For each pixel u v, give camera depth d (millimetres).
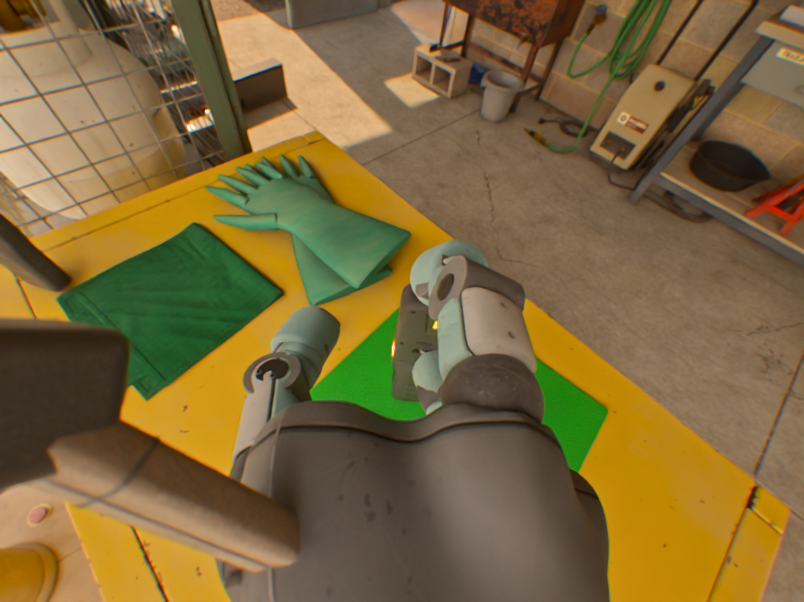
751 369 1523
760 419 1398
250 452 79
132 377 394
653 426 419
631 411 427
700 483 388
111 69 583
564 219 1952
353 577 59
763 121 1892
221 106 618
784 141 1872
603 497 371
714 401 1424
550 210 1983
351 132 2228
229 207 554
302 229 485
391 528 64
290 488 66
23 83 520
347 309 470
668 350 1539
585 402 425
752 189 1885
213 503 52
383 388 412
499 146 2287
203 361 414
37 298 440
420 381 180
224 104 619
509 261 1744
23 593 695
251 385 133
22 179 600
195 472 51
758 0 1628
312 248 472
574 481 94
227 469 355
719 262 1871
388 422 83
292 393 135
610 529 356
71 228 504
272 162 623
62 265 469
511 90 2231
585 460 390
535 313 494
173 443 364
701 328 1620
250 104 2229
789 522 1200
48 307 434
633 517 363
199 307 448
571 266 1762
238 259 488
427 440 76
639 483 382
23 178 595
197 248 498
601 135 2169
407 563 62
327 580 59
